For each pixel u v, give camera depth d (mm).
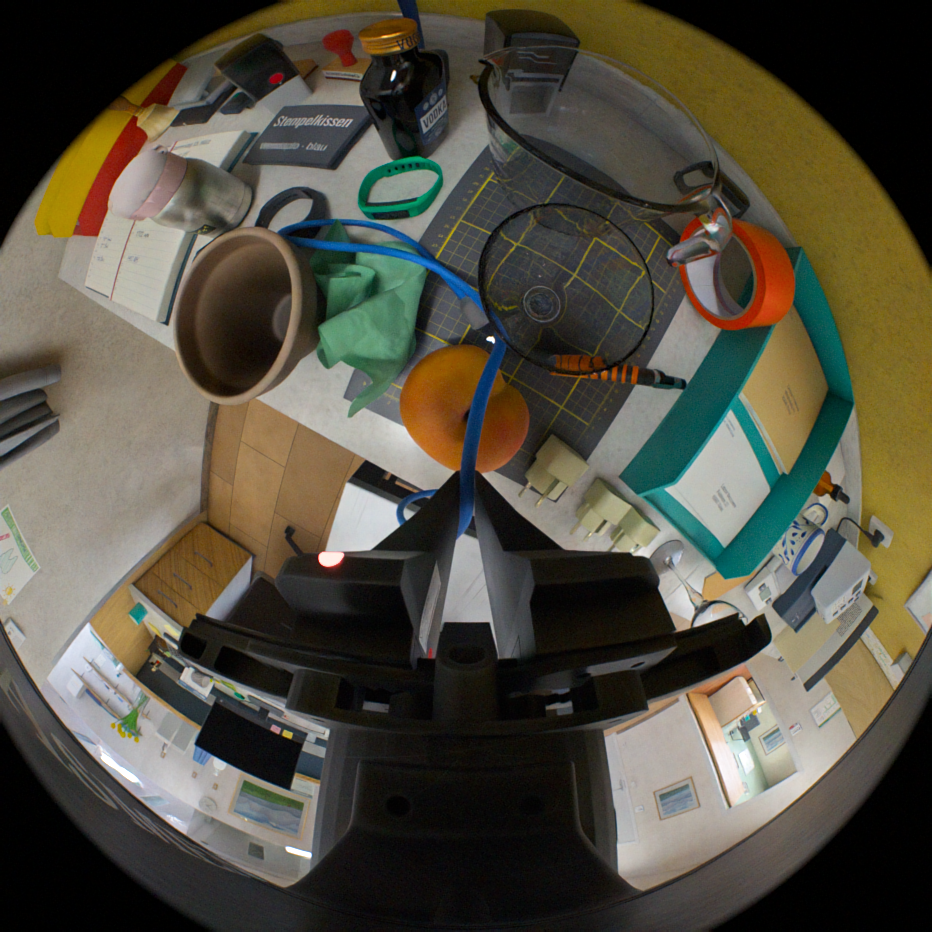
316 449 1211
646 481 223
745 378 152
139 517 776
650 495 267
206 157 86
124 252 115
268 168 126
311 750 1159
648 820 1503
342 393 235
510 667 58
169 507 996
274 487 1302
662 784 1851
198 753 1600
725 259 154
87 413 368
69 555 359
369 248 134
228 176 98
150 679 816
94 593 494
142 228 108
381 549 74
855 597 218
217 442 1197
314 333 168
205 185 83
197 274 106
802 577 334
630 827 1589
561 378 224
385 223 170
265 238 99
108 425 479
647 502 258
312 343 177
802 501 203
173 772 1112
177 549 1104
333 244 123
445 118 101
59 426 247
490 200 159
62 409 260
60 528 315
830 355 136
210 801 1126
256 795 1635
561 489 232
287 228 131
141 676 778
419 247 175
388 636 56
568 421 240
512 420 171
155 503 875
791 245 91
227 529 1444
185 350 127
